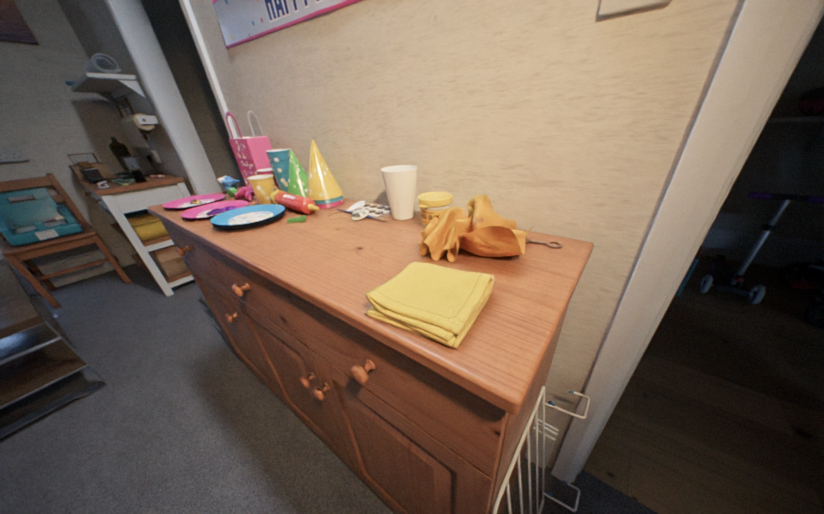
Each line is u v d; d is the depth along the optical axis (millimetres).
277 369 913
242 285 697
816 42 1505
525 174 563
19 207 1927
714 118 370
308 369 674
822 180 1691
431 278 377
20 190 2005
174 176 1986
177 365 1433
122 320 1804
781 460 920
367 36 637
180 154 1760
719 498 841
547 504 850
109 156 2297
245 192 933
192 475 972
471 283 356
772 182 1811
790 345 1341
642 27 383
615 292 559
